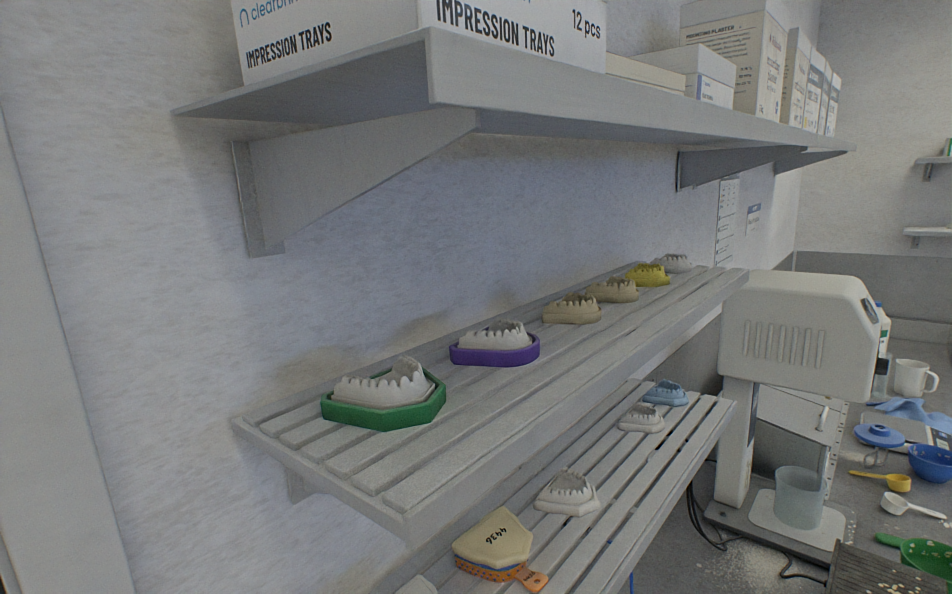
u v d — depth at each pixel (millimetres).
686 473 675
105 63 298
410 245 508
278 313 405
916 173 2204
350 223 448
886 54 2179
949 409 1684
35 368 281
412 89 270
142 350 333
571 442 772
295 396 403
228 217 365
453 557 544
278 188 350
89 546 312
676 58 601
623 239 912
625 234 917
